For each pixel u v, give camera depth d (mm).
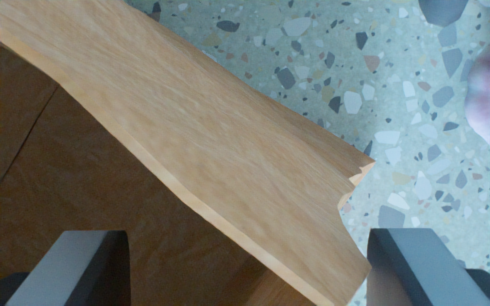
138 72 143
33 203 445
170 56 179
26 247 447
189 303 431
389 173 417
